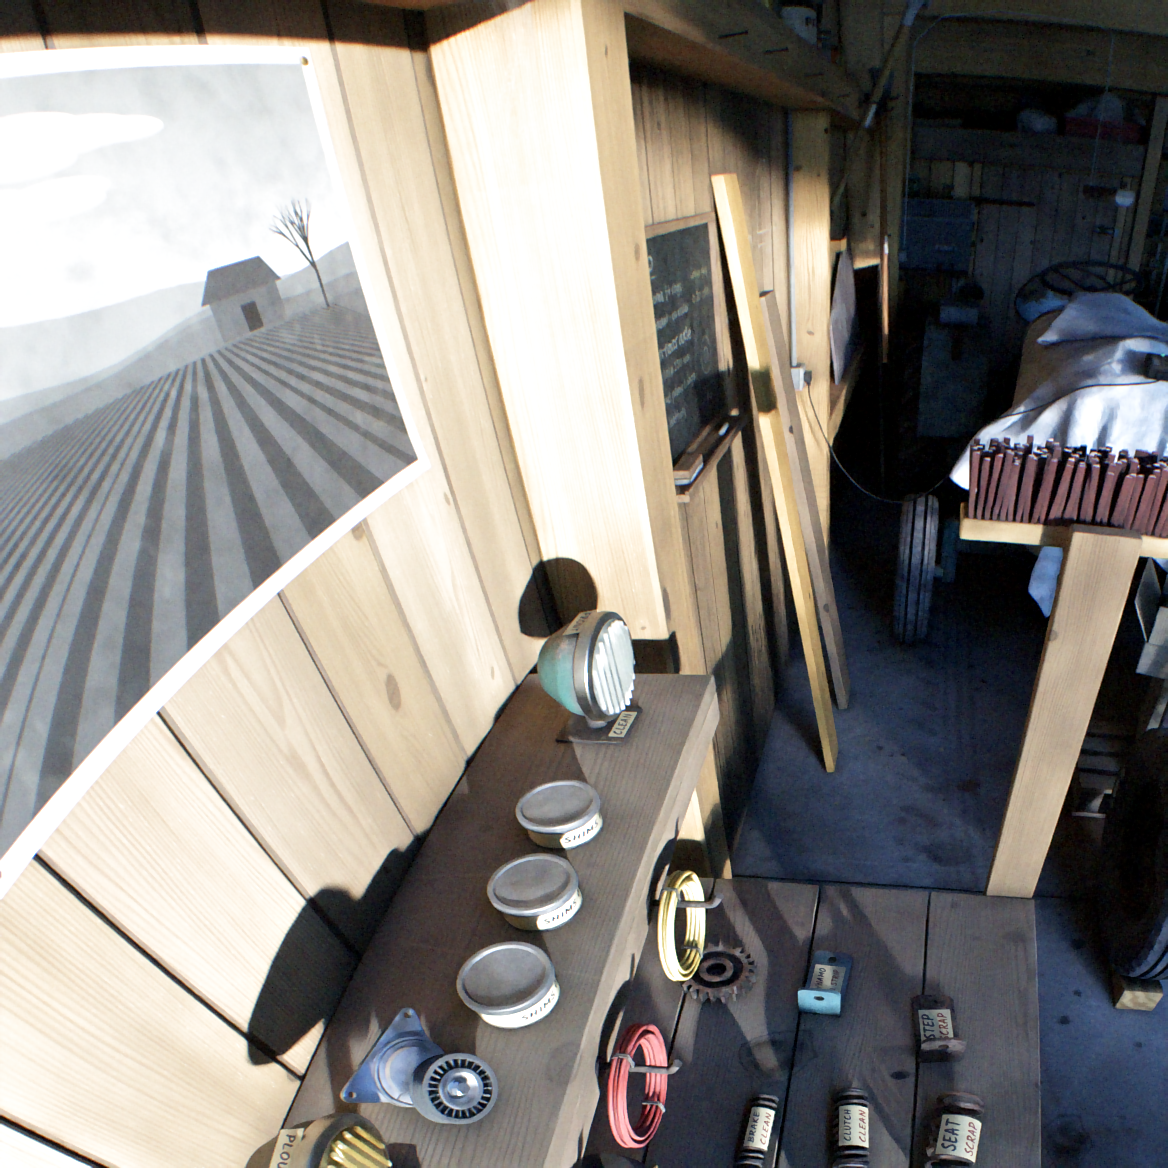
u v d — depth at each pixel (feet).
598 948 2.367
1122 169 11.746
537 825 2.478
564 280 2.024
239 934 1.819
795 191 5.709
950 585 11.544
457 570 2.500
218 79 0.844
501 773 2.813
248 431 1.421
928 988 4.019
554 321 2.158
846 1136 3.427
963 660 10.323
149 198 0.892
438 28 1.222
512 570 2.876
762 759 9.105
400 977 2.304
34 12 0.463
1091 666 3.003
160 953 1.567
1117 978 7.217
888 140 9.743
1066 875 8.142
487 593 2.733
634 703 3.042
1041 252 13.792
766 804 8.679
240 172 1.041
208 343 1.206
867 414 14.425
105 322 0.960
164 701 1.447
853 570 11.788
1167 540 2.611
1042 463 2.429
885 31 7.874
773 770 8.996
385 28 1.121
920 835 8.430
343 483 1.806
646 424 2.654
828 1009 3.867
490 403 2.397
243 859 1.799
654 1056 2.566
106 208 0.827
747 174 4.450
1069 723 3.276
